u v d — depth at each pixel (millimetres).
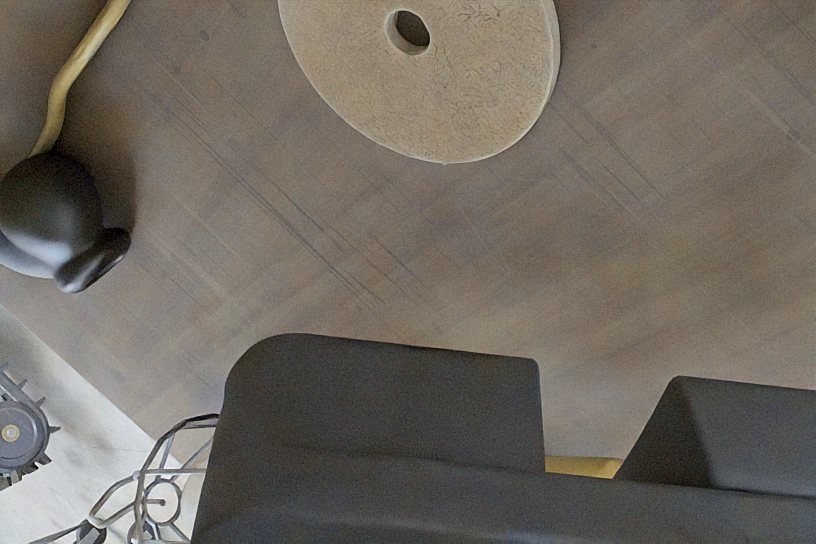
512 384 69
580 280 375
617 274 365
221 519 57
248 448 60
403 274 421
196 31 391
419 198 389
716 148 314
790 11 277
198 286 500
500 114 338
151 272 512
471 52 328
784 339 347
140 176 467
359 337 462
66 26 426
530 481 61
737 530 60
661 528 59
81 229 464
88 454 3015
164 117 432
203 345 532
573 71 322
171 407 591
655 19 297
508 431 65
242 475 59
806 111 293
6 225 459
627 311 374
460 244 394
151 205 476
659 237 346
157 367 570
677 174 327
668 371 382
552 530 58
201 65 402
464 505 58
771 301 340
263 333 498
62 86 436
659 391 391
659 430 74
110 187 483
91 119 458
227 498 58
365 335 459
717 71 298
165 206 472
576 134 336
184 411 587
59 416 2947
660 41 301
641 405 401
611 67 314
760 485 65
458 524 57
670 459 71
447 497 59
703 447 67
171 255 494
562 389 417
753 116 301
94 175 484
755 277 337
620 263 361
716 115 307
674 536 59
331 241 430
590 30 310
